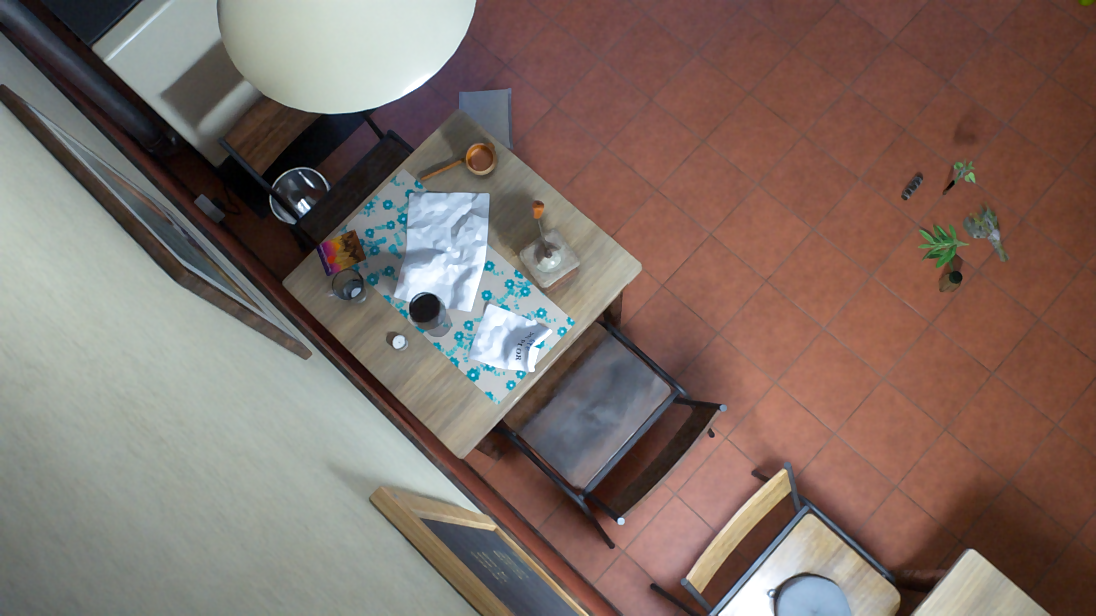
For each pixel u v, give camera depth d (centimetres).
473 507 197.5
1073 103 328.0
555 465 265.1
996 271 315.0
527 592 135.6
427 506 117.6
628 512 223.1
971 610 219.5
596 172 336.2
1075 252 314.4
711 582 297.2
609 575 300.3
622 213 331.4
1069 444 298.7
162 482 52.4
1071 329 308.0
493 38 353.5
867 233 322.1
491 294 249.1
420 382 244.7
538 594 144.9
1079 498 294.3
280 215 326.7
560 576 230.4
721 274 322.7
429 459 206.7
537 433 267.8
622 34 349.5
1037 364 306.0
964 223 317.1
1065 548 290.8
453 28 128.5
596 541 303.4
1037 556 291.0
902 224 321.9
